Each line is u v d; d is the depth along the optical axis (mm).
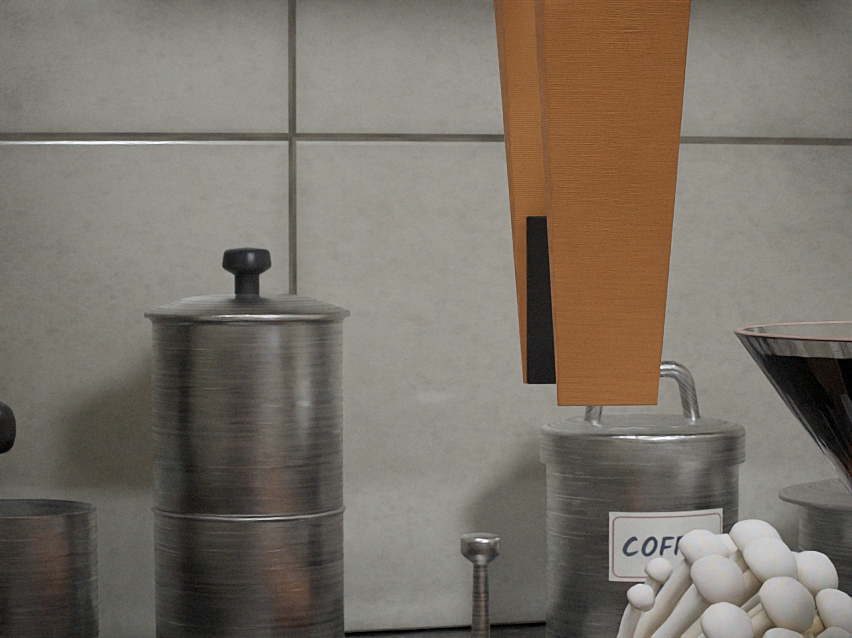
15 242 1051
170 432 946
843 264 1162
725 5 1140
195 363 937
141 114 1064
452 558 1112
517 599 1122
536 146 474
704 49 1138
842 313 1163
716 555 725
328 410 952
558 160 409
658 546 995
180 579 945
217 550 937
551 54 405
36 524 935
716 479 1006
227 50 1074
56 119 1054
